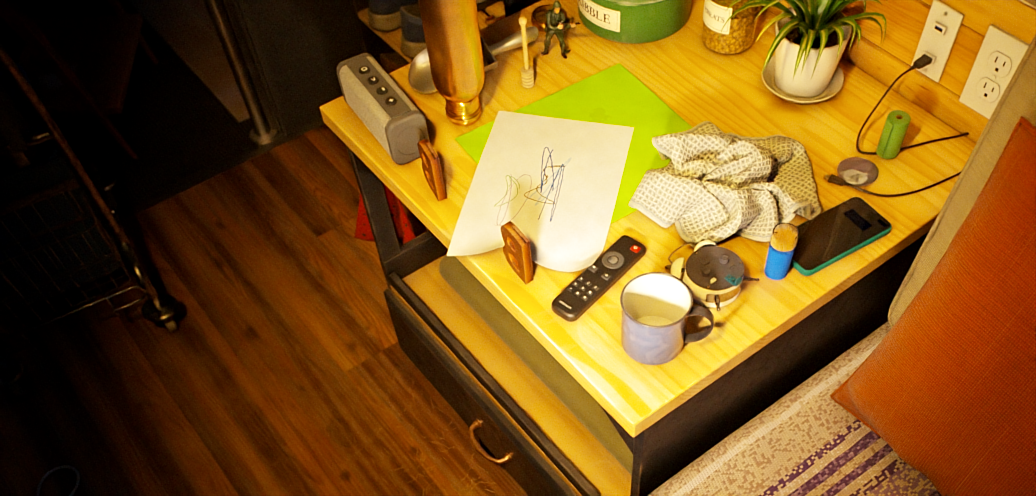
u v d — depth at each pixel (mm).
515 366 1593
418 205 1252
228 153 2213
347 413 1795
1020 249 958
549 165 1286
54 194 1648
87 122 2285
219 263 2019
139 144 2237
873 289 1269
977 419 1025
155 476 1726
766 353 1175
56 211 1661
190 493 1704
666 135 1228
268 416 1795
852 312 1279
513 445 1542
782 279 1164
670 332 1042
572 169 1280
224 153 2213
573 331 1126
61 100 2111
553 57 1420
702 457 1210
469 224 1229
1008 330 974
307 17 2066
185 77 2375
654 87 1375
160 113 2299
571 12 1481
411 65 1384
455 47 1211
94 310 1952
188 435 1775
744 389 1214
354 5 2065
